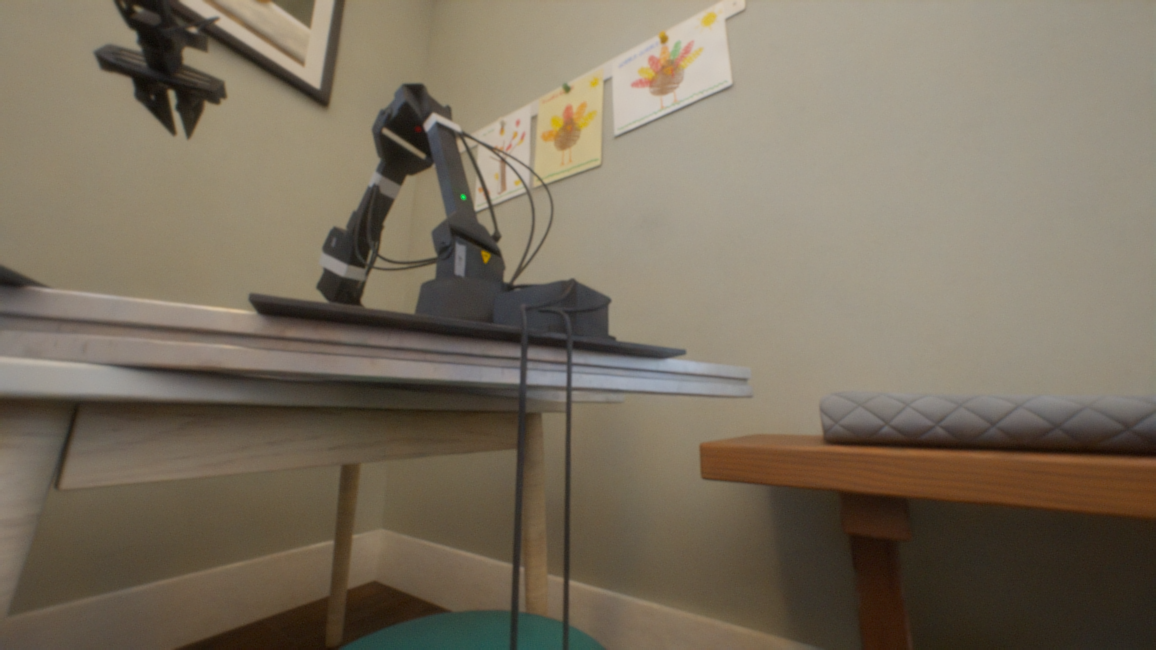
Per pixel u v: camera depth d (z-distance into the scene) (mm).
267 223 1058
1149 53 531
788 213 743
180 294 902
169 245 894
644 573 773
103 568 771
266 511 994
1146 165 515
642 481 807
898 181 658
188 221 925
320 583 1065
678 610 726
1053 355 531
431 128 600
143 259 858
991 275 577
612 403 796
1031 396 317
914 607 562
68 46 799
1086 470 267
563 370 398
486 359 359
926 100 656
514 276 497
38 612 699
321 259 689
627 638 756
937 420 336
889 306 636
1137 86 531
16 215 727
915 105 663
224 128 1000
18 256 725
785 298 721
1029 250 560
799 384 686
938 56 658
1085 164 545
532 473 628
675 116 912
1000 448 362
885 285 644
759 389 718
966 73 634
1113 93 542
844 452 340
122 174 844
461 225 516
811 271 705
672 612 722
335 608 849
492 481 1022
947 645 538
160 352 245
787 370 699
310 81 1175
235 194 1006
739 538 695
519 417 273
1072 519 499
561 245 1031
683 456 771
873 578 395
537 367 384
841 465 340
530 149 1158
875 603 391
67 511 742
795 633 630
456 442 516
